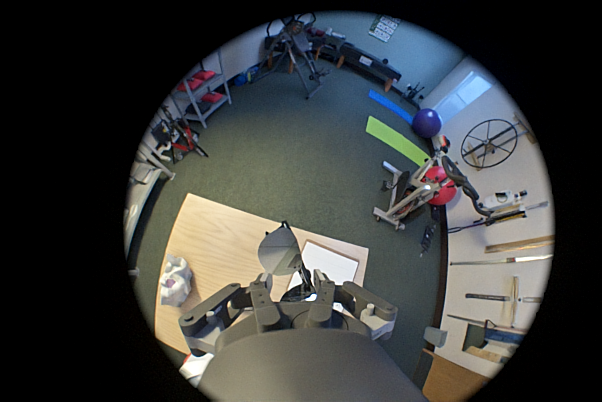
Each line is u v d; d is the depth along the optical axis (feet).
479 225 4.479
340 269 1.584
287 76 5.427
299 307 0.254
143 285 1.644
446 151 3.185
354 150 5.492
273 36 3.174
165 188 2.485
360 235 4.648
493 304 2.958
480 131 4.530
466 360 2.792
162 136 1.975
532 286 1.841
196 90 2.016
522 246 2.511
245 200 3.545
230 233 1.240
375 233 4.889
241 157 3.715
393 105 8.583
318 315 0.199
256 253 1.307
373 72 8.707
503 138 3.319
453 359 3.271
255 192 3.701
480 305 3.424
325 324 0.188
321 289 0.311
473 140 5.022
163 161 2.486
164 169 2.193
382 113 7.445
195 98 2.625
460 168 5.882
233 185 3.476
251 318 0.190
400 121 8.094
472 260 4.434
